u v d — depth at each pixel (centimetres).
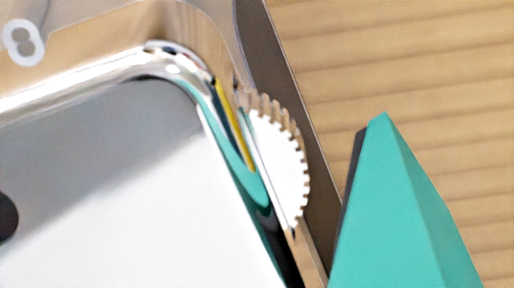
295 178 13.1
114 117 12.1
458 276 11.2
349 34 19.0
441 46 19.2
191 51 12.1
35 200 12.4
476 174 19.9
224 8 14.1
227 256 12.7
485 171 19.9
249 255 12.7
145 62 12.0
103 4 13.4
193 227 12.5
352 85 19.3
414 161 14.6
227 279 12.8
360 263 11.1
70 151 12.2
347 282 10.9
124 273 12.7
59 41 12.9
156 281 12.7
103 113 12.1
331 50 19.1
